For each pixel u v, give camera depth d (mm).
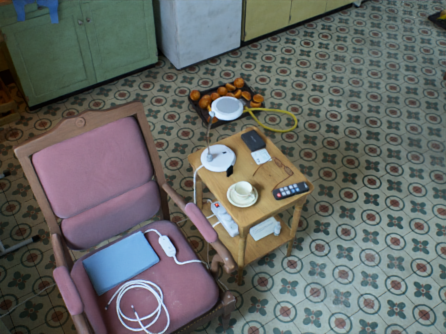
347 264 2744
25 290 2597
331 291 2632
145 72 3847
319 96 3700
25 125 3425
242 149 2462
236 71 3881
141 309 2079
